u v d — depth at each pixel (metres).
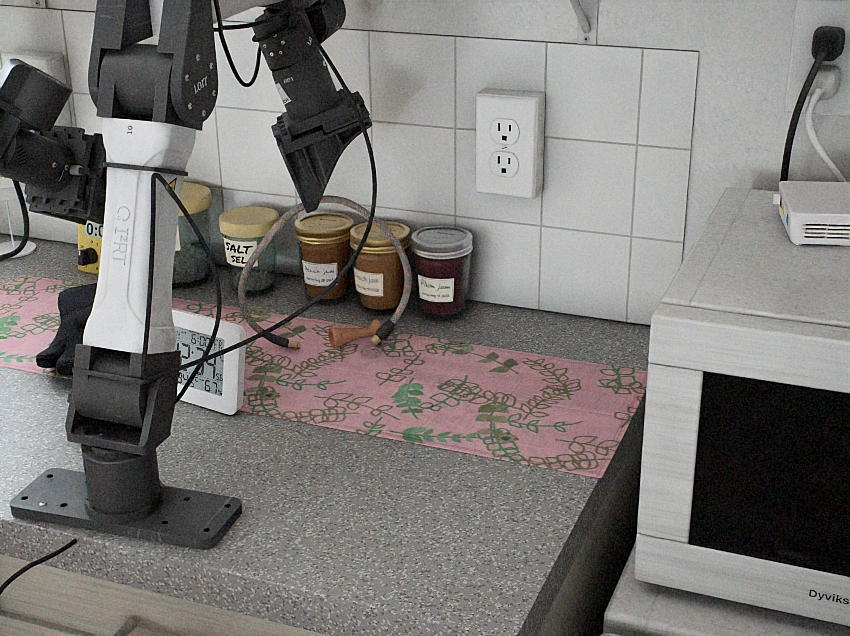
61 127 1.460
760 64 1.324
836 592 1.032
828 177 1.342
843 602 1.033
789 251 1.121
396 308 1.537
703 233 1.167
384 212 1.553
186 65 1.031
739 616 1.078
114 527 1.084
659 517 1.068
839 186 1.186
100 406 1.068
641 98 1.377
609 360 1.394
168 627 1.157
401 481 1.162
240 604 1.043
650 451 1.047
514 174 1.429
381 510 1.117
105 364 1.070
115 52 1.054
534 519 1.100
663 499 1.060
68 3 1.619
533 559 1.045
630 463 1.307
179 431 1.256
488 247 1.517
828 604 1.039
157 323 1.072
